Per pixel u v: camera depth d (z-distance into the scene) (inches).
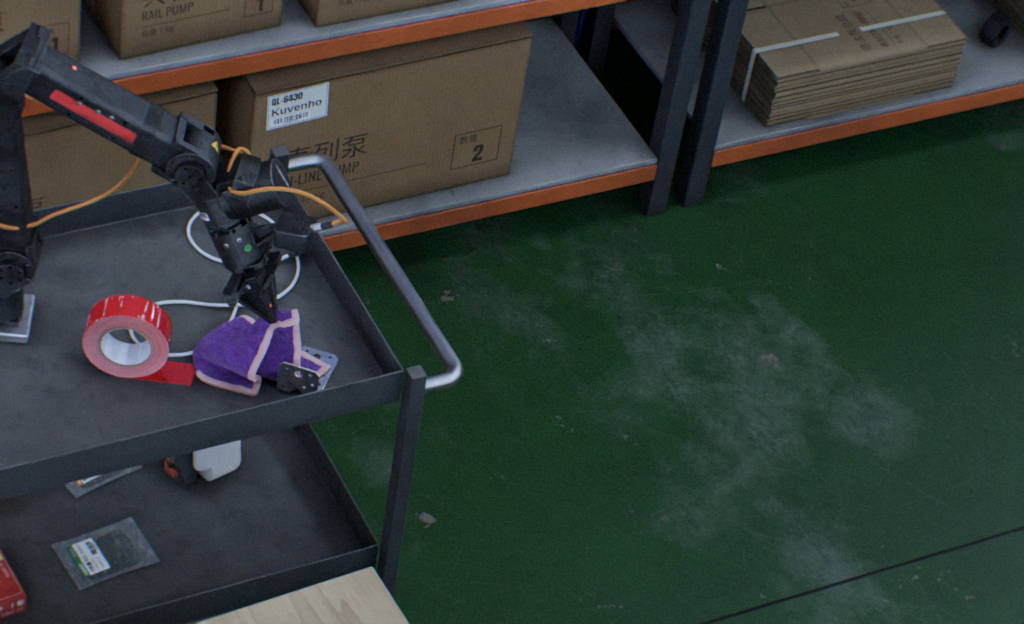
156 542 147.76
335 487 151.16
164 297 142.64
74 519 148.20
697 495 180.82
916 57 203.61
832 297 196.97
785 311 195.22
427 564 173.32
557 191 194.44
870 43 202.68
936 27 205.25
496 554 174.70
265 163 132.22
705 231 200.48
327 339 141.93
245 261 134.19
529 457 181.36
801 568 177.25
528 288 193.47
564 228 198.68
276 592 145.78
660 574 175.28
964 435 188.30
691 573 175.69
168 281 143.56
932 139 211.97
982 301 198.79
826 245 201.10
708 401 187.46
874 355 193.05
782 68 199.04
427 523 175.88
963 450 187.20
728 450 184.26
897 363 192.75
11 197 132.86
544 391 186.10
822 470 184.03
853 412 188.53
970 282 200.16
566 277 194.83
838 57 200.91
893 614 175.37
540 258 195.95
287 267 145.54
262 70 173.91
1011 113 215.71
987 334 196.23
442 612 170.58
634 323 192.24
